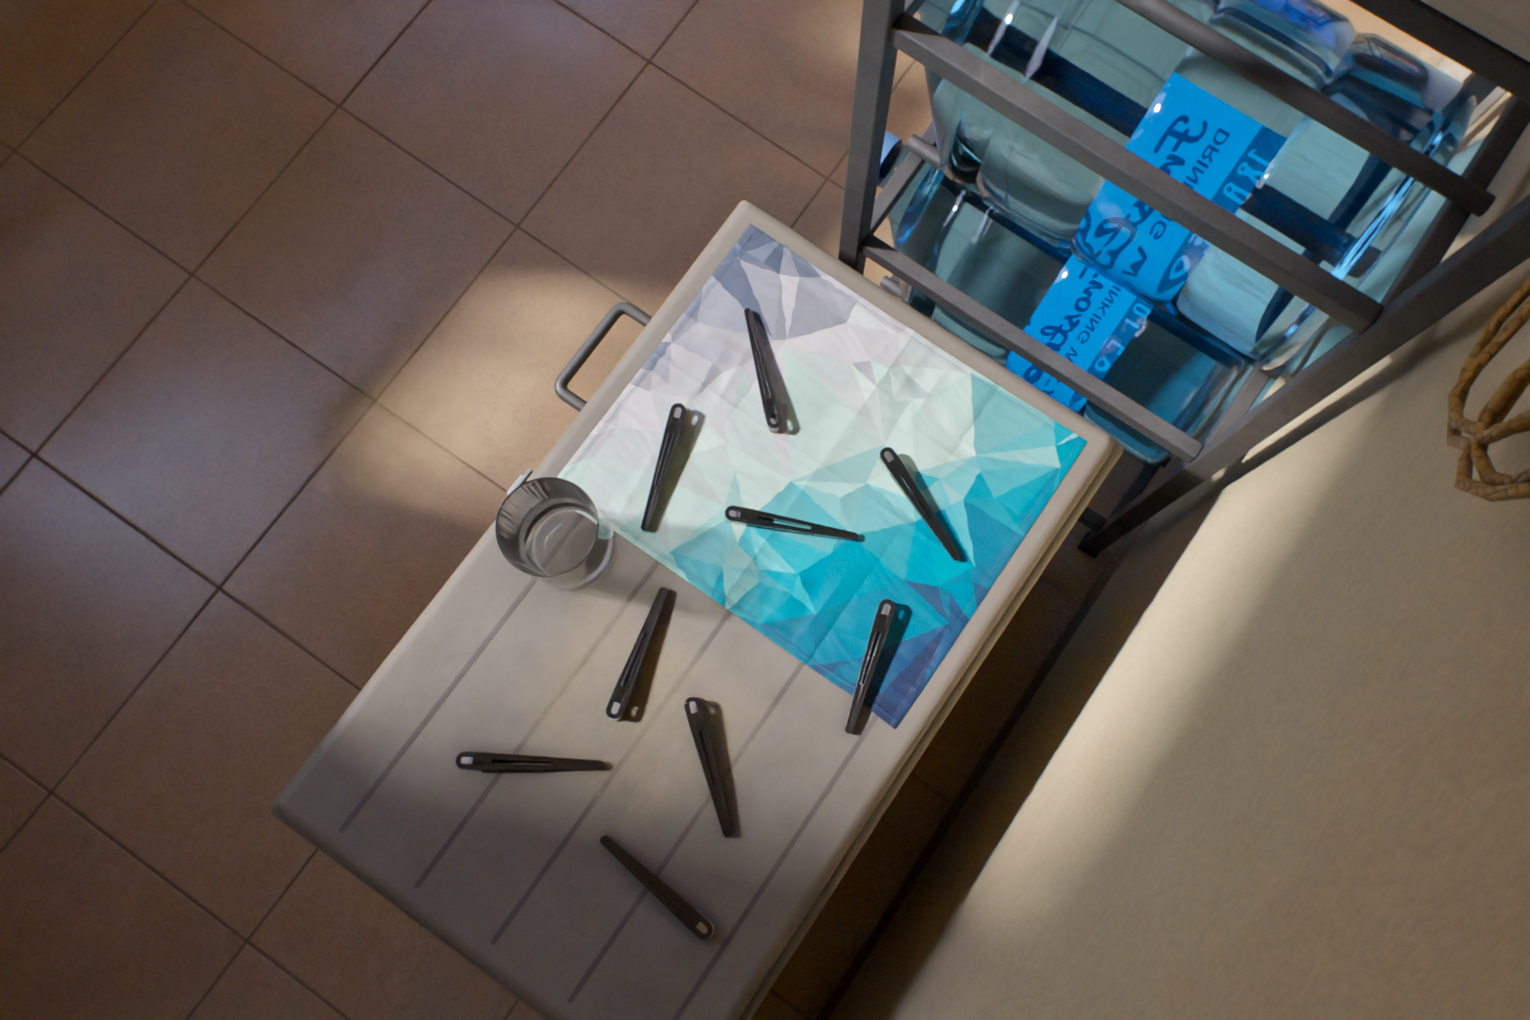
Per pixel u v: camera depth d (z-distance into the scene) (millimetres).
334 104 1617
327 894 1404
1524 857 349
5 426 1517
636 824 941
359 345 1546
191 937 1392
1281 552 797
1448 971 348
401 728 954
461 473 1512
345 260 1570
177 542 1489
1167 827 656
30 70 1620
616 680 964
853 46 1647
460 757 937
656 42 1644
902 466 993
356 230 1580
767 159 1610
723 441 1007
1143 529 1422
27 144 1598
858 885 1413
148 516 1495
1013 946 794
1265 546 846
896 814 1431
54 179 1588
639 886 931
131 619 1468
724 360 1023
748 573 983
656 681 965
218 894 1402
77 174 1590
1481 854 369
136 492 1501
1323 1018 393
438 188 1594
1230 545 948
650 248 1581
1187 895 568
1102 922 657
